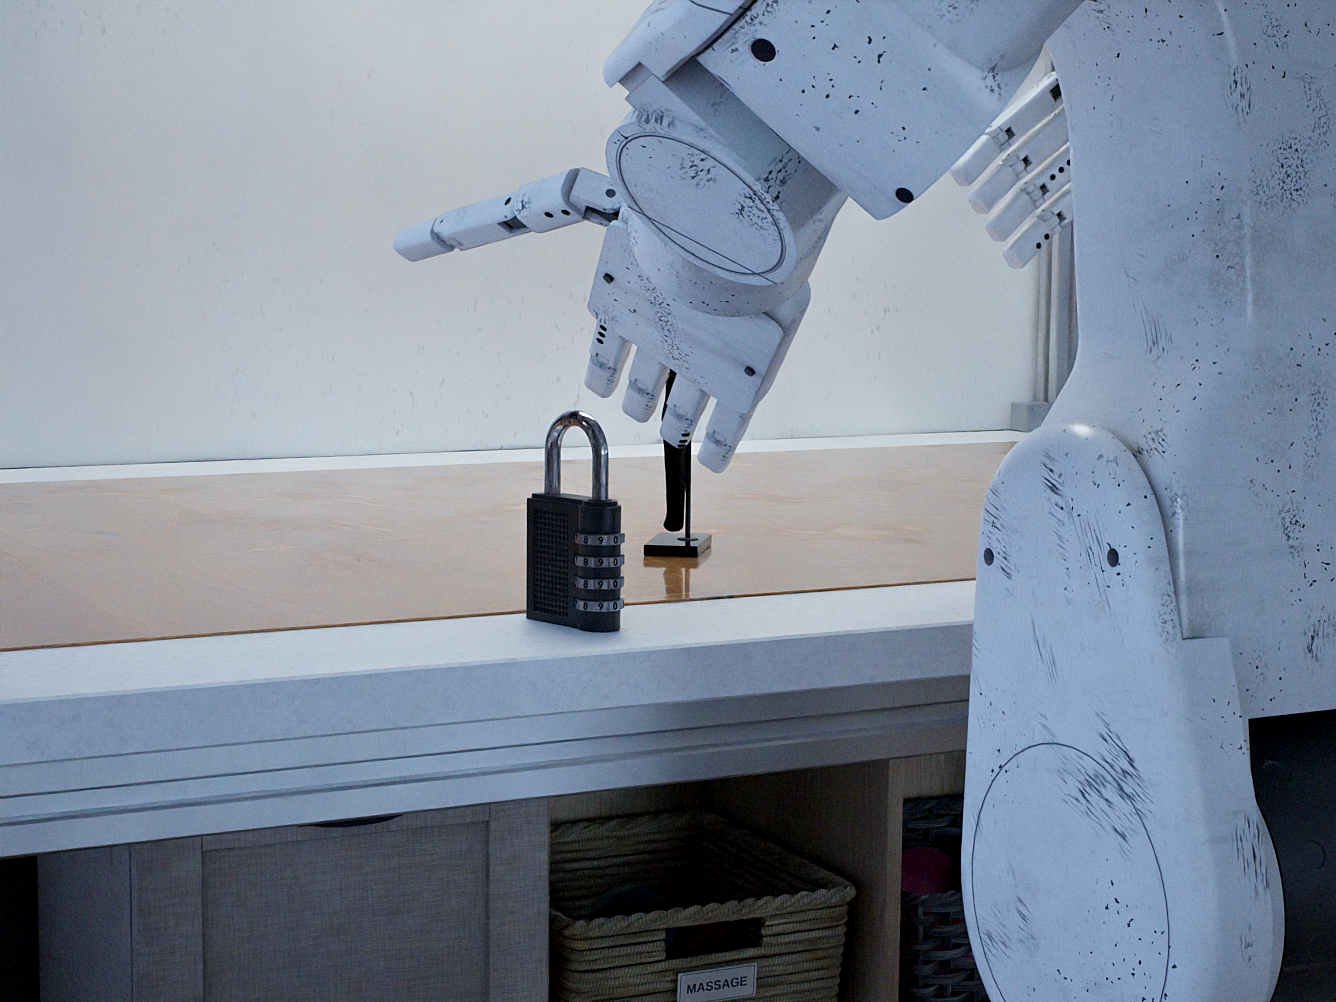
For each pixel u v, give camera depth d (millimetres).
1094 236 981
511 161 2005
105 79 1841
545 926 2313
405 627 1152
